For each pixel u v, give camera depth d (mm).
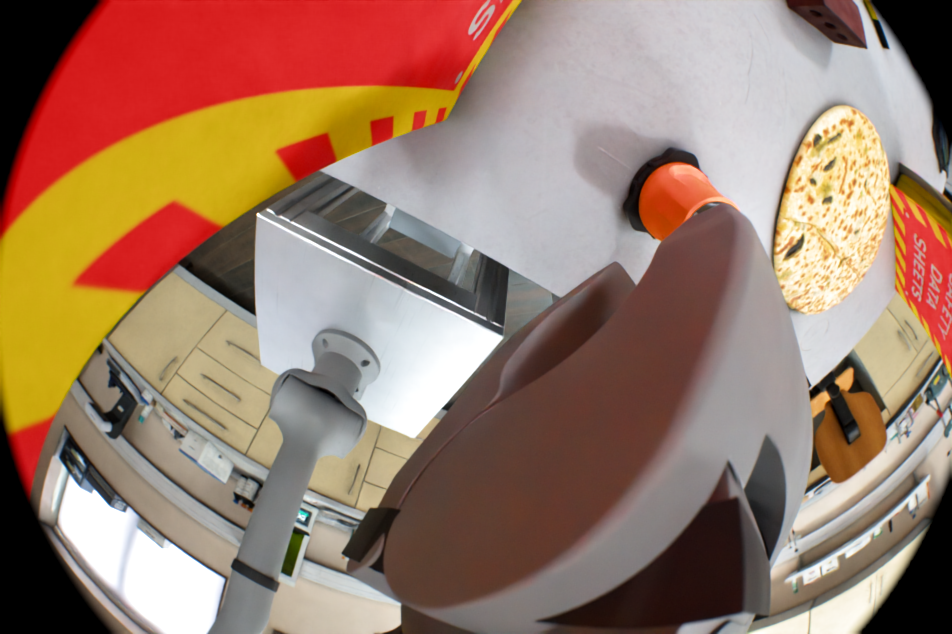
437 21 67
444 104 153
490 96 176
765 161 161
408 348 377
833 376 680
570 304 93
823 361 284
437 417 1655
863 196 122
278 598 889
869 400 476
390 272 330
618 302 101
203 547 821
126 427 871
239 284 1401
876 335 678
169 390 874
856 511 503
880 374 591
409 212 238
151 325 953
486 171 211
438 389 425
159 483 839
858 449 430
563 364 52
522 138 193
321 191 361
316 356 385
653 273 54
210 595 698
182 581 623
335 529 1398
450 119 188
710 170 180
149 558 543
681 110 158
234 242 1220
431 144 201
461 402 78
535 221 232
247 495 1076
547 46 148
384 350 386
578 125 181
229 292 1453
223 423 981
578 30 137
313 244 294
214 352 1144
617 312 52
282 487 223
